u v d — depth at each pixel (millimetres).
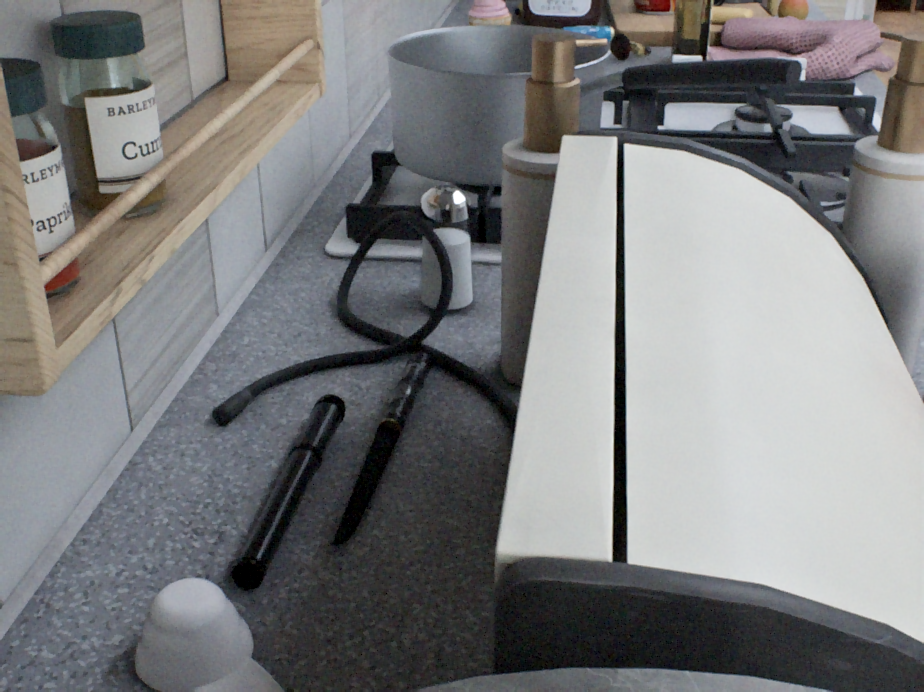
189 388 685
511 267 653
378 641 484
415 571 526
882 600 277
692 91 1131
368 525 559
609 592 256
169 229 506
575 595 258
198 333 729
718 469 309
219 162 594
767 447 326
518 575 261
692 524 285
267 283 826
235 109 586
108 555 538
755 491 302
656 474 304
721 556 274
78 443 564
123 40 487
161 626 455
